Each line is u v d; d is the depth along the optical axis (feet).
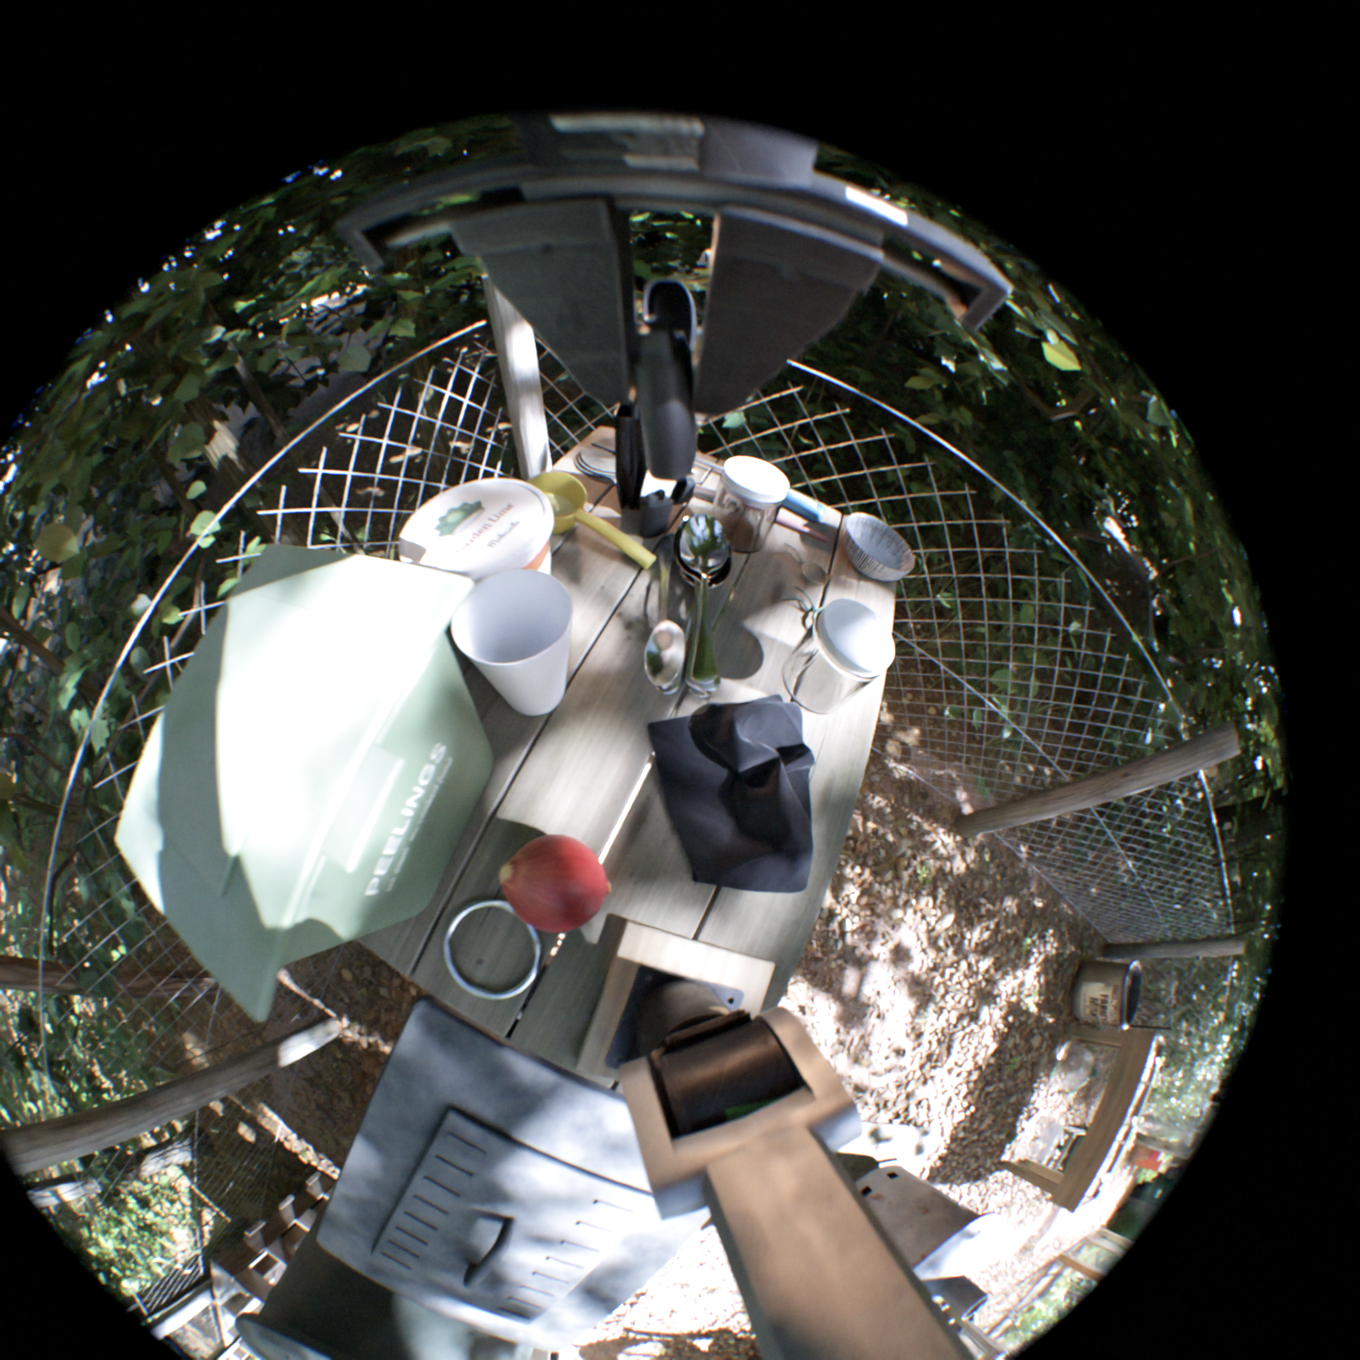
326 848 0.446
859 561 1.232
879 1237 0.184
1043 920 3.355
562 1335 0.751
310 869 0.441
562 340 0.225
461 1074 1.099
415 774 0.675
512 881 0.837
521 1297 0.804
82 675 1.074
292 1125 2.986
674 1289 2.503
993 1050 3.094
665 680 1.148
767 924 1.039
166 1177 1.680
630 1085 0.516
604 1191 0.960
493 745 1.159
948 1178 2.613
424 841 0.839
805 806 1.102
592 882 0.878
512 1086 1.092
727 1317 2.262
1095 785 1.747
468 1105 1.073
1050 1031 2.983
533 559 0.953
